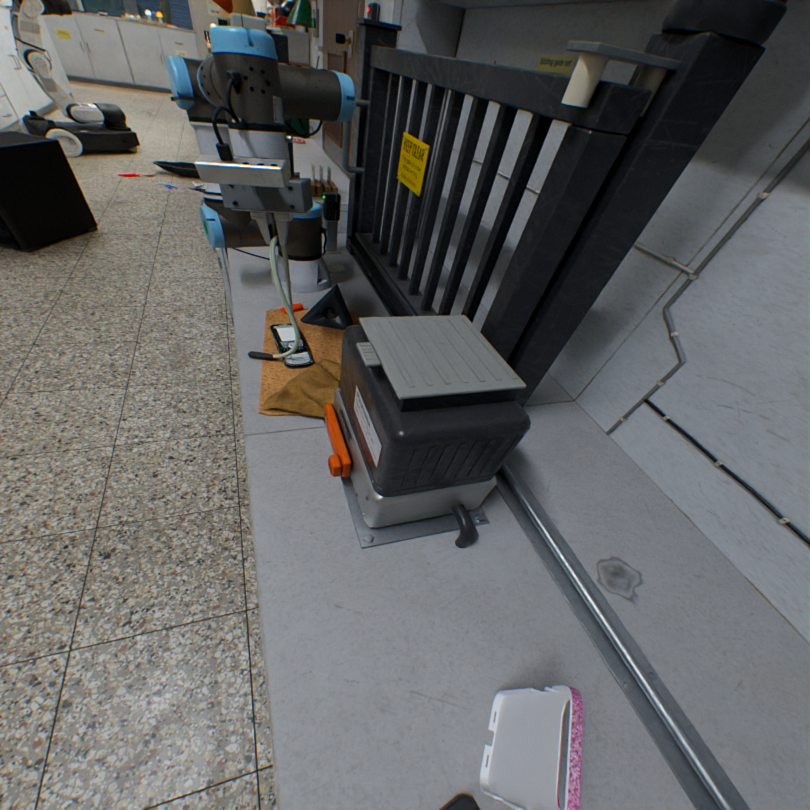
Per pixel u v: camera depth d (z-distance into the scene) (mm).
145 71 5877
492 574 464
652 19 511
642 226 416
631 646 423
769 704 402
